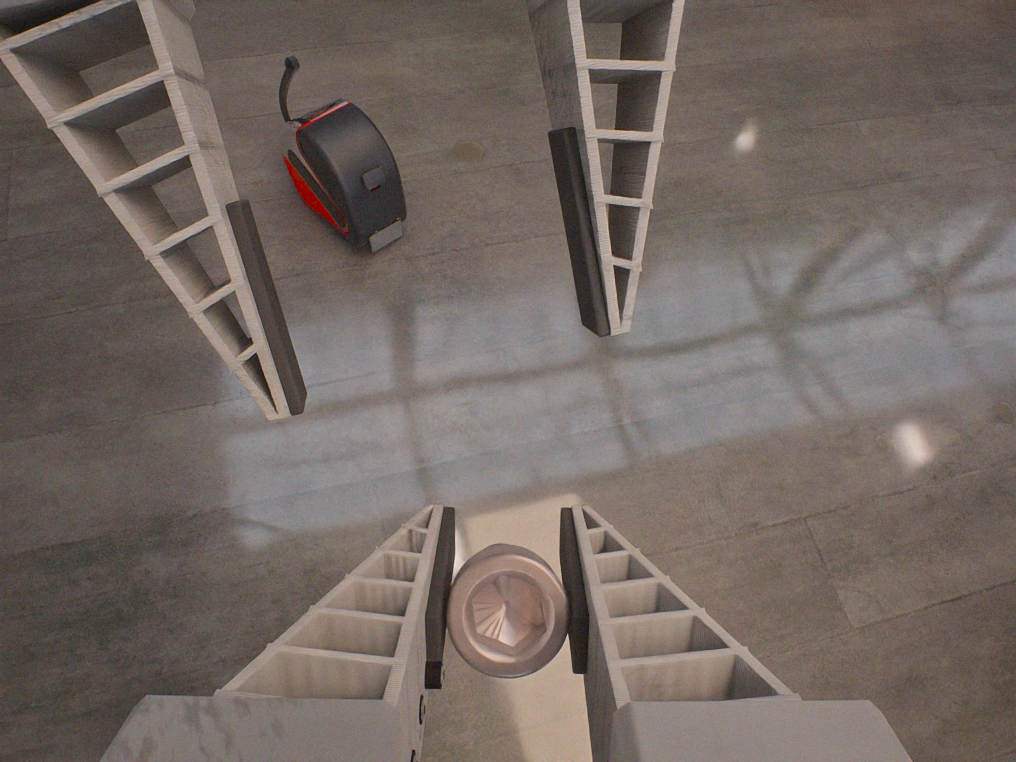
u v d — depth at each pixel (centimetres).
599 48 61.3
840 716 7.0
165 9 9.5
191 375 44.4
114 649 37.0
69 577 38.4
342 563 40.1
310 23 59.7
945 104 62.2
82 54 10.1
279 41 58.4
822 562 42.5
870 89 62.1
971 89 63.5
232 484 41.5
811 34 64.9
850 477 45.1
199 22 58.7
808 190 56.0
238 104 54.9
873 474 45.4
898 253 53.9
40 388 43.1
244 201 10.8
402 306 47.9
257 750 6.6
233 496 41.2
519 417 45.0
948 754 38.2
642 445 44.9
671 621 9.4
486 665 10.6
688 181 55.2
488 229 51.5
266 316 10.8
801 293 51.3
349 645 9.6
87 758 34.7
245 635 37.9
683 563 41.8
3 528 39.3
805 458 45.5
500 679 38.1
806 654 40.0
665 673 8.5
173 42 9.5
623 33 12.0
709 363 48.0
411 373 45.8
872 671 39.9
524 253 50.8
